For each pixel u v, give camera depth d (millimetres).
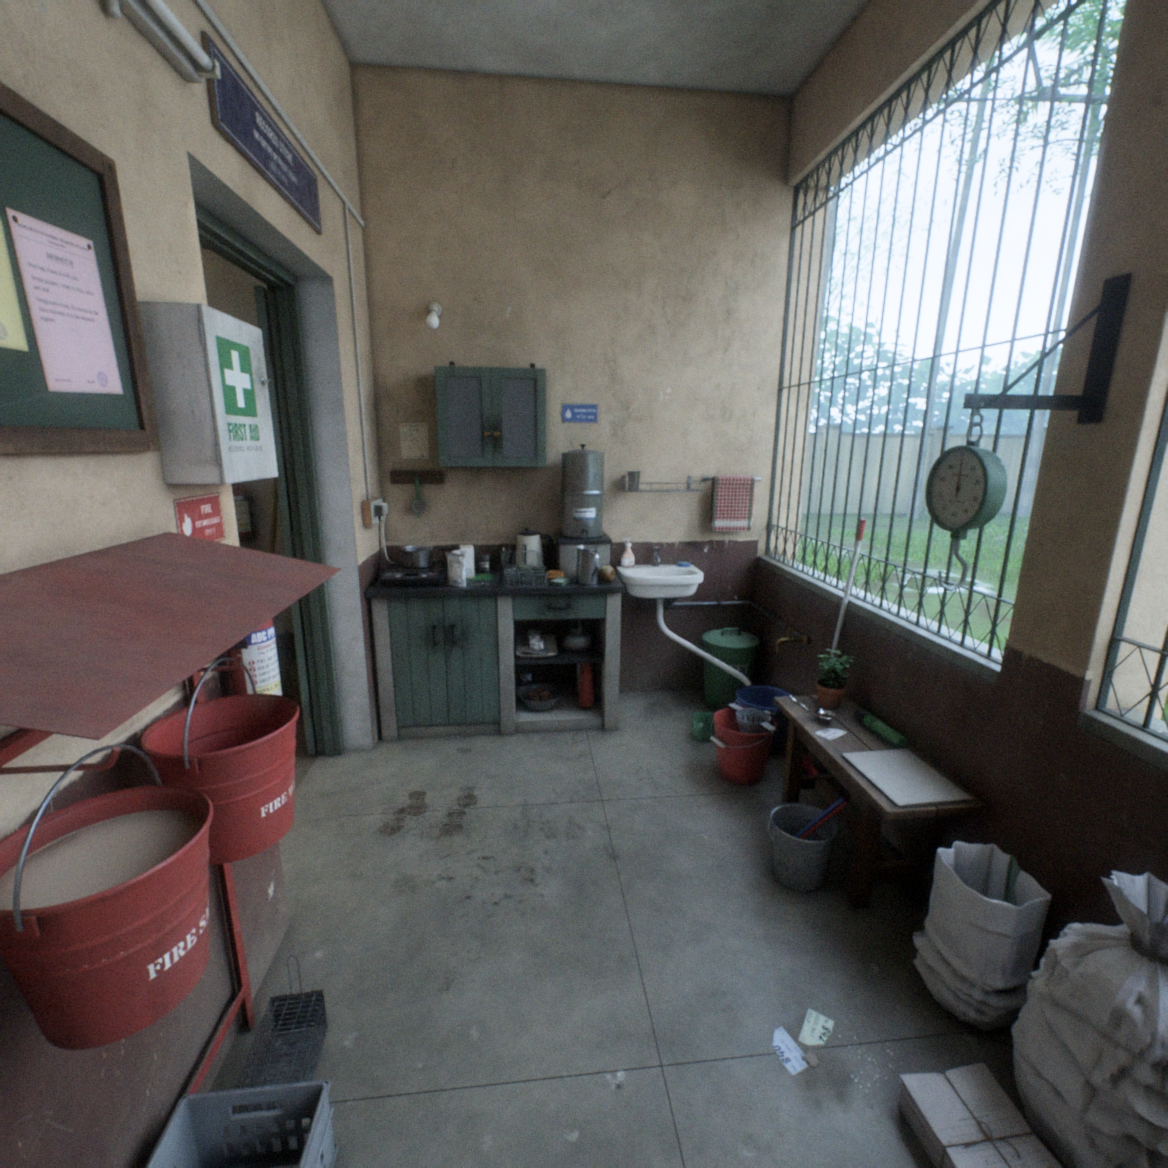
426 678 2931
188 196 1354
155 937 777
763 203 3040
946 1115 1264
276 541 3163
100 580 915
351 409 2627
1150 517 1373
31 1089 887
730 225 3047
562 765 2772
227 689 1486
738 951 1764
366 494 2849
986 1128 1242
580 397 3164
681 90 2879
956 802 1751
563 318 3062
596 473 3014
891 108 2269
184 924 817
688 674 3619
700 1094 1375
